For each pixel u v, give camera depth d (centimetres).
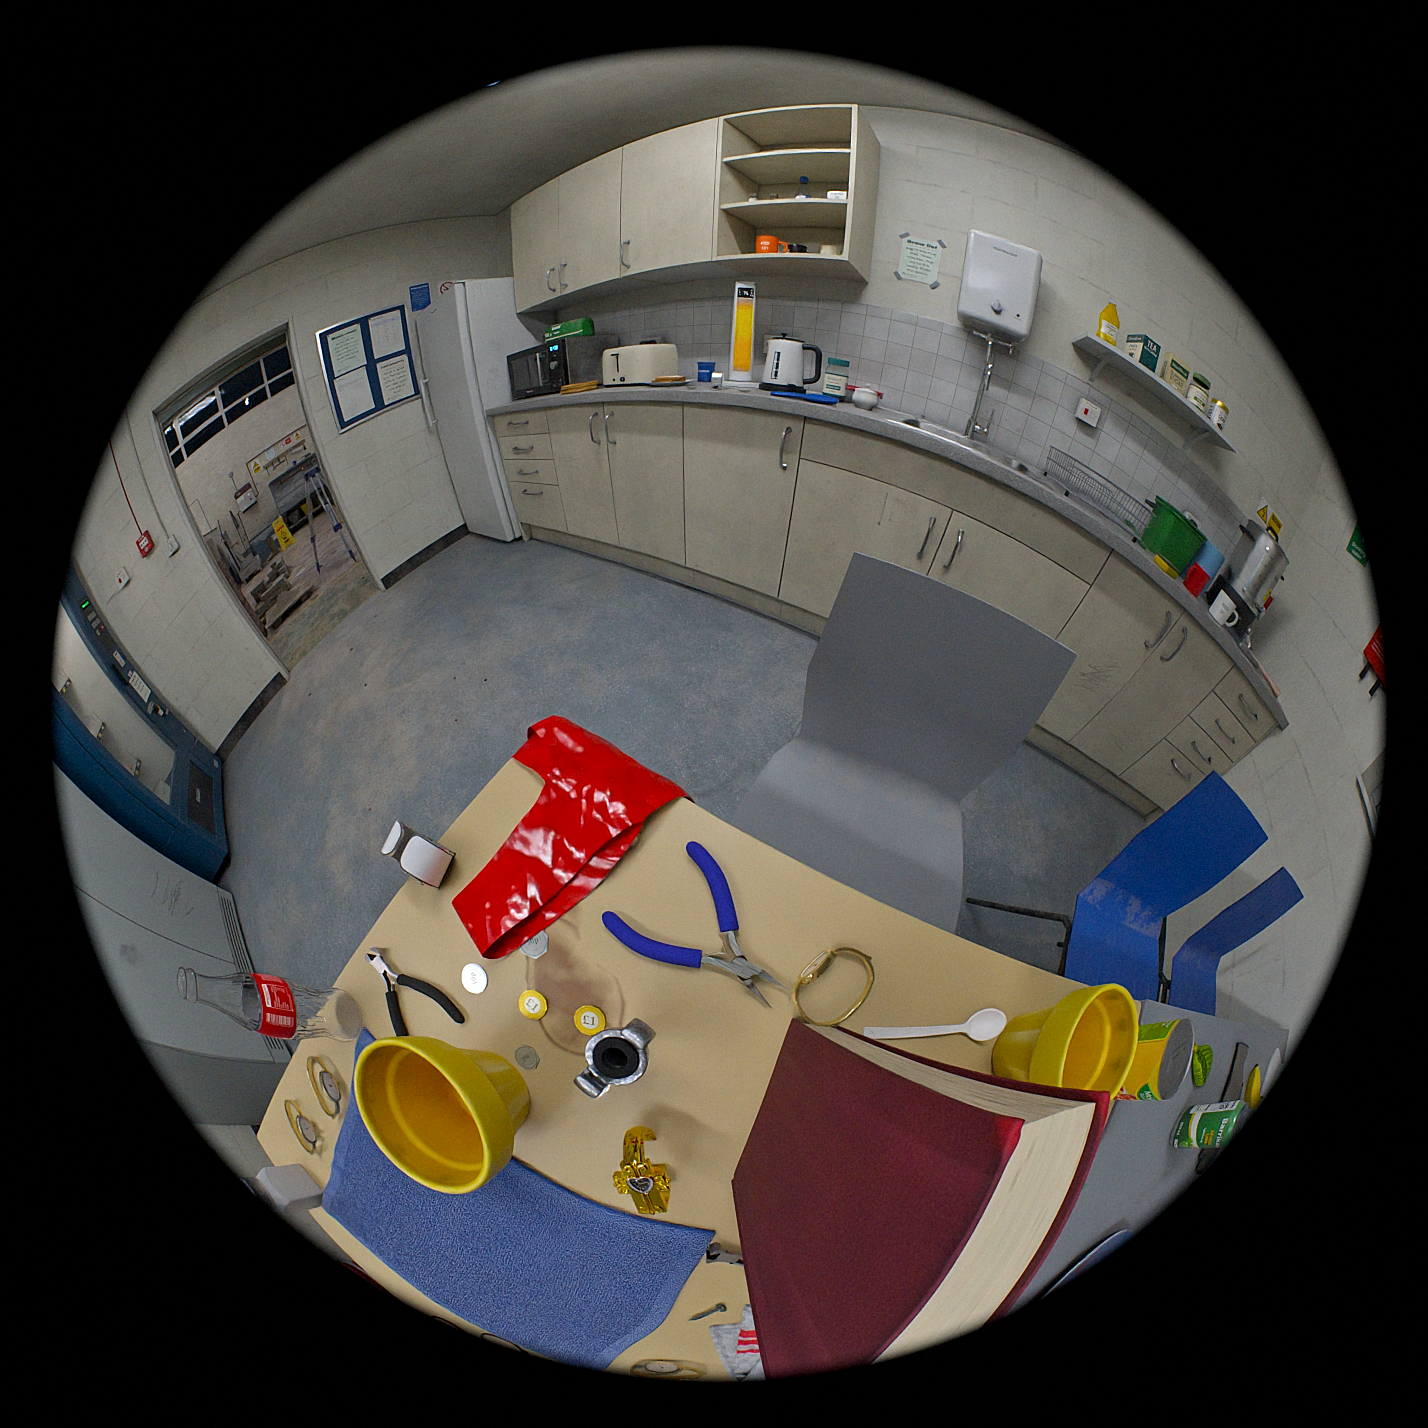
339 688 129.5
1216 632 40.2
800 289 83.1
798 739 66.2
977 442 92.4
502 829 27.9
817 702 61.1
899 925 24.2
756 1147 12.3
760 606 159.6
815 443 92.0
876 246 54.7
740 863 27.5
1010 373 69.8
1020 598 88.0
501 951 21.5
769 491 112.1
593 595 167.6
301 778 97.6
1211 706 51.7
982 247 30.7
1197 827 28.0
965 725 51.4
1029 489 63.6
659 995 21.2
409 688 130.4
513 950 21.8
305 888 71.7
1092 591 70.2
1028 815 103.8
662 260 70.4
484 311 90.3
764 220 54.6
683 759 116.3
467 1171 6.6
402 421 129.1
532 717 123.8
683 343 121.9
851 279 69.9
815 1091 11.1
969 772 54.8
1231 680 41.6
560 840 26.3
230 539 243.8
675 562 158.0
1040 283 33.5
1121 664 74.7
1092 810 102.7
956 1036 18.0
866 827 59.4
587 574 179.2
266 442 219.2
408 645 147.5
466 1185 5.1
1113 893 44.0
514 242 64.2
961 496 79.7
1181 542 49.8
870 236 49.8
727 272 80.6
